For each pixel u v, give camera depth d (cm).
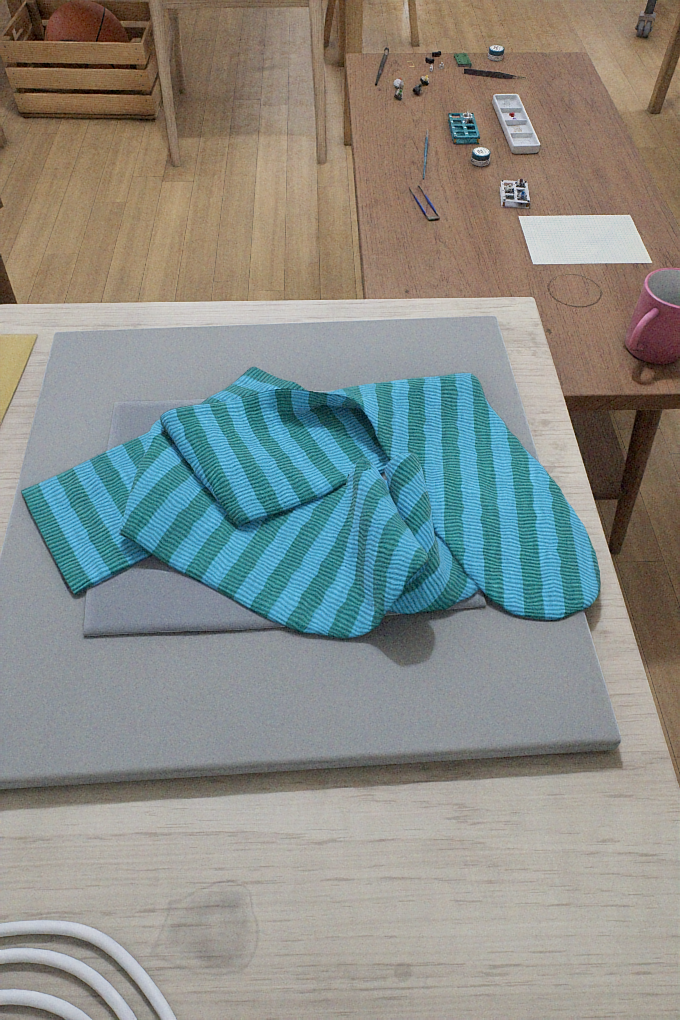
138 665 36.1
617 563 130.7
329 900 31.2
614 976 29.6
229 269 180.3
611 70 245.9
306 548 39.6
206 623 37.2
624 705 36.4
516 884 31.6
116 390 47.3
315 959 29.9
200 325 53.0
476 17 270.8
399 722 34.5
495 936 30.4
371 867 31.9
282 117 225.4
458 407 45.5
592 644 37.0
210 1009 28.9
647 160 212.0
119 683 35.6
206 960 29.9
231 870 31.8
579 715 34.8
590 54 253.0
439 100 143.4
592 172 128.2
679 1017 28.8
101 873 31.7
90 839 32.5
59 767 33.2
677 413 152.6
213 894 31.3
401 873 31.8
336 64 247.1
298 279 178.1
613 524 128.2
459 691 35.4
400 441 43.5
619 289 109.0
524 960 29.9
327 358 49.2
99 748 33.7
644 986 29.4
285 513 41.0
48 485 42.3
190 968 29.7
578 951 30.1
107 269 179.9
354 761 33.7
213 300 173.2
